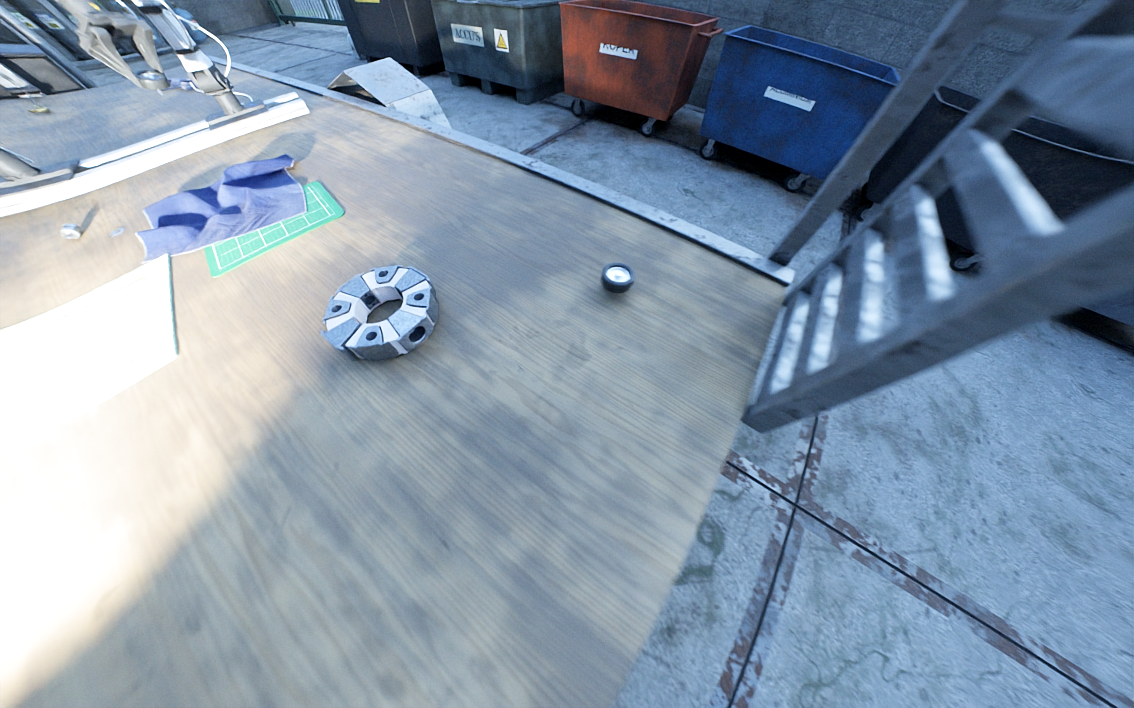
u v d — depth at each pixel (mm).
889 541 758
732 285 565
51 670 232
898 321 239
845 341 301
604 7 1934
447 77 2684
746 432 929
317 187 694
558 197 698
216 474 343
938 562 723
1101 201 933
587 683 263
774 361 452
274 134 874
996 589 680
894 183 1379
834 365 293
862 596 687
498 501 351
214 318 474
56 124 984
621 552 327
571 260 581
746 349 486
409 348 443
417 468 366
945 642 621
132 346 431
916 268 249
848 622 656
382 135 860
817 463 880
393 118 914
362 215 638
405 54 2570
